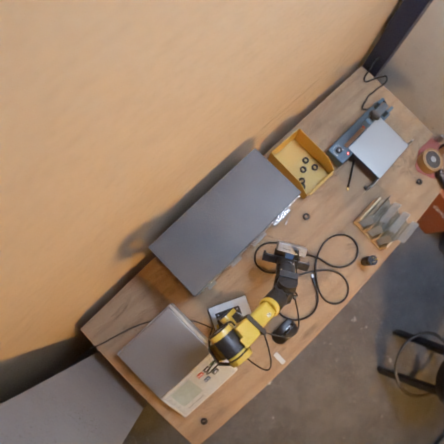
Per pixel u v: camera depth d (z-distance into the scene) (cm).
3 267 52.7
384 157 130.2
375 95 141.3
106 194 64.1
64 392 96.5
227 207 105.3
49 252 63.2
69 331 129.4
